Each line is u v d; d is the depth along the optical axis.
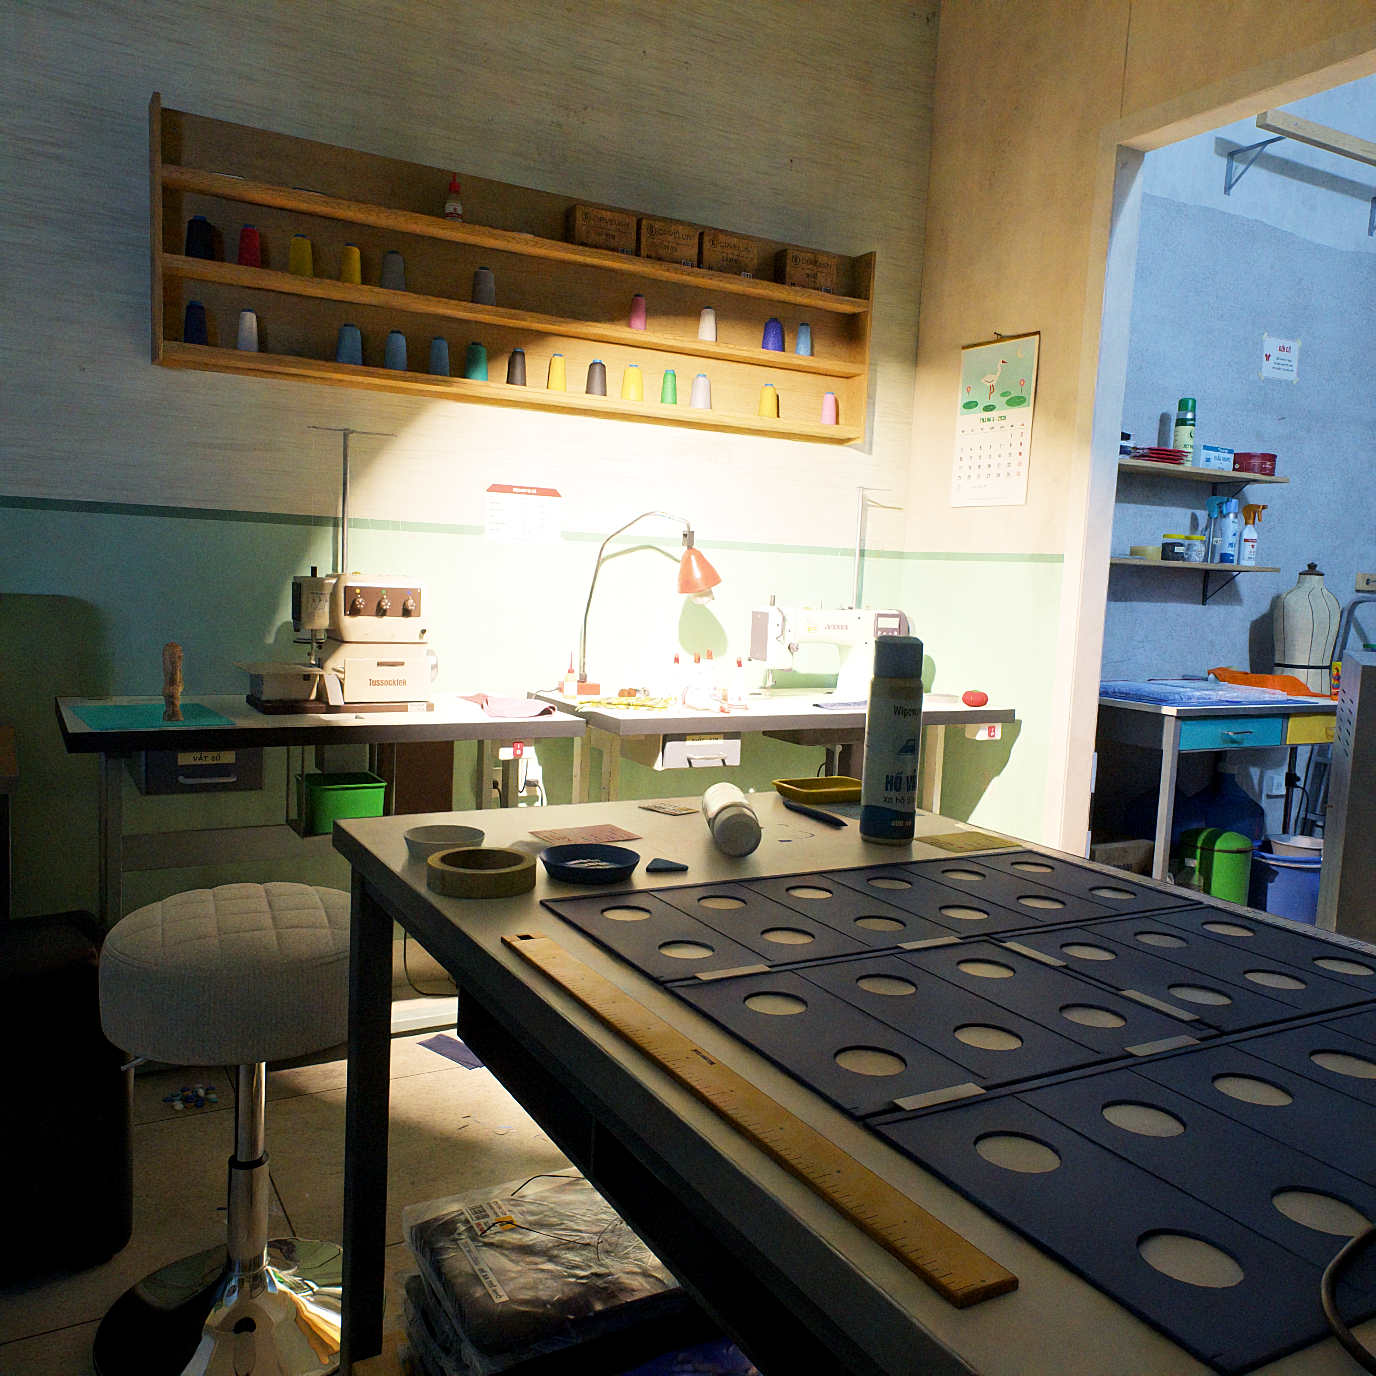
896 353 3.634
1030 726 3.277
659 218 3.187
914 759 1.339
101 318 2.581
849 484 3.602
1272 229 4.407
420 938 1.141
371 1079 1.349
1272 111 3.979
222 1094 2.426
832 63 3.408
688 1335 1.281
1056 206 3.182
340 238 2.794
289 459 2.801
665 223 3.120
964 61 3.481
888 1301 0.502
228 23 2.641
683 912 1.037
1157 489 4.267
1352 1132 0.676
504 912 1.024
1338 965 0.989
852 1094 0.691
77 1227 1.799
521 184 3.001
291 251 2.703
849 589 3.646
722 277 3.206
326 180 2.766
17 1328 1.694
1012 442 3.314
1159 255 4.138
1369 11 2.468
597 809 1.471
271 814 2.870
